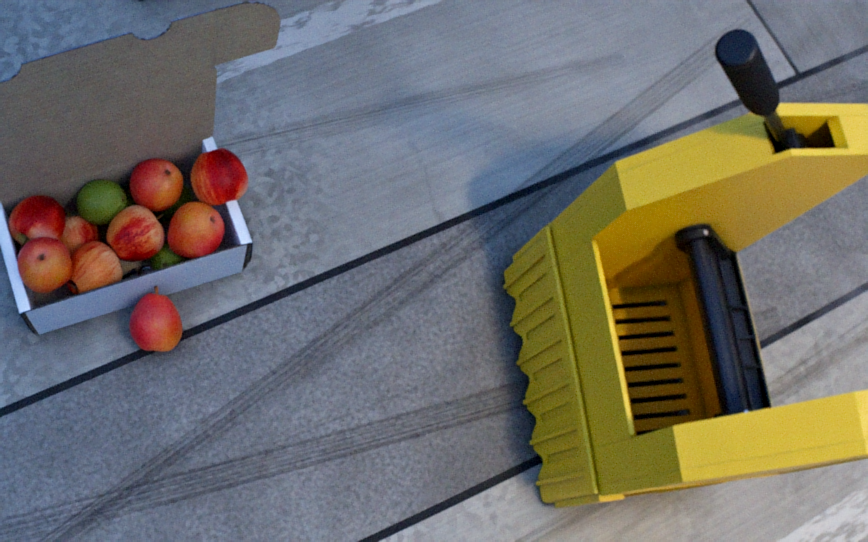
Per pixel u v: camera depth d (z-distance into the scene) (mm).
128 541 1123
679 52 1310
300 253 1223
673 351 1182
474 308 1200
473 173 1254
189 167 1213
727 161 787
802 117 756
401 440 1154
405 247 1224
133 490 1140
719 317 895
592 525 1122
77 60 881
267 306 1203
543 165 1257
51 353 1189
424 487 1137
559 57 1306
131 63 919
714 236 912
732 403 873
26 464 1149
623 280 1124
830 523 1114
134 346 1190
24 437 1159
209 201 1095
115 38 865
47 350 1190
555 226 1033
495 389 1170
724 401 880
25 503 1136
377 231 1231
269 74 1298
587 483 979
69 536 1125
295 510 1131
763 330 1189
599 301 937
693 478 782
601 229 919
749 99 662
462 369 1178
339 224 1234
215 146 1143
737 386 875
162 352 1187
